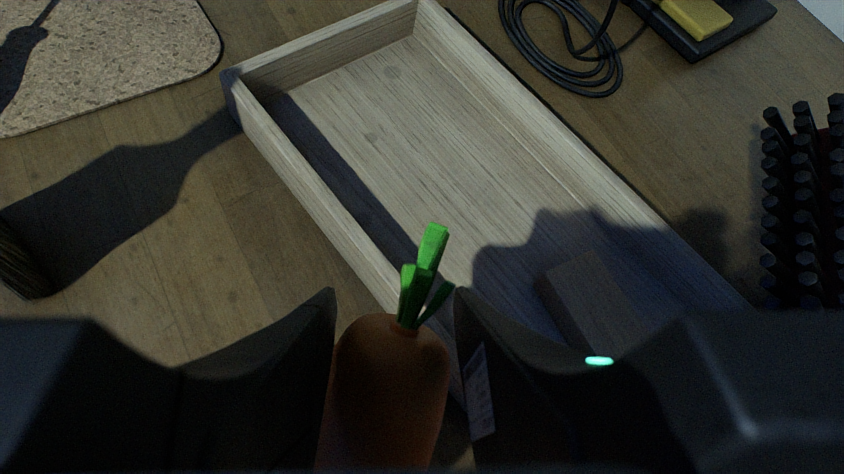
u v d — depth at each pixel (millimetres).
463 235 286
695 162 347
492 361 100
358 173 294
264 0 350
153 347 237
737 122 372
